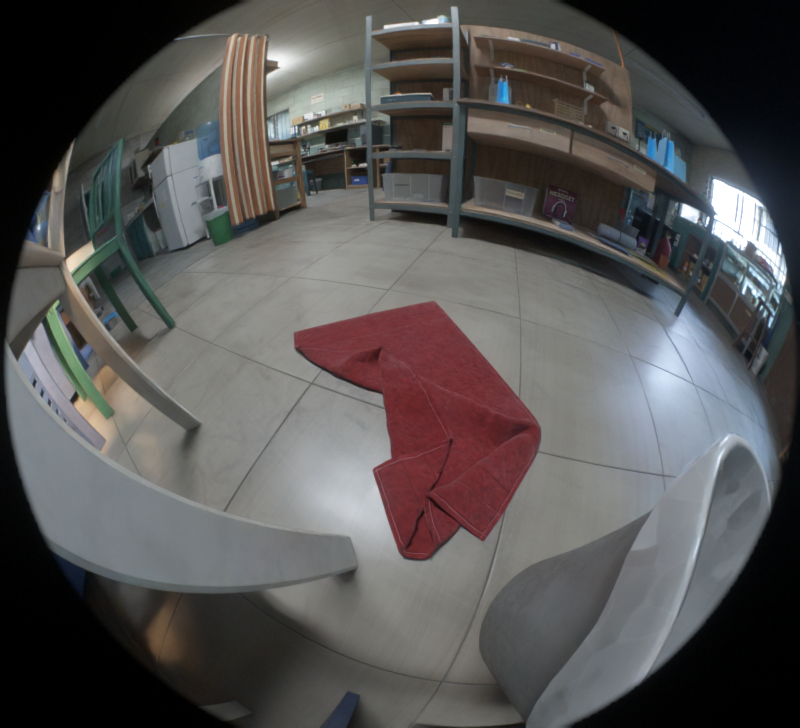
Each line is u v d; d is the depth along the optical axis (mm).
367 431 406
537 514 292
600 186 965
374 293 727
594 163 609
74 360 220
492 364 515
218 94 777
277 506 305
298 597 210
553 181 1116
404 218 1481
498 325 616
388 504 307
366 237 1153
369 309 664
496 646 114
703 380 452
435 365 507
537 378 485
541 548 253
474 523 288
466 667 133
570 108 659
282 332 599
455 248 1034
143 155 1140
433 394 434
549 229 933
